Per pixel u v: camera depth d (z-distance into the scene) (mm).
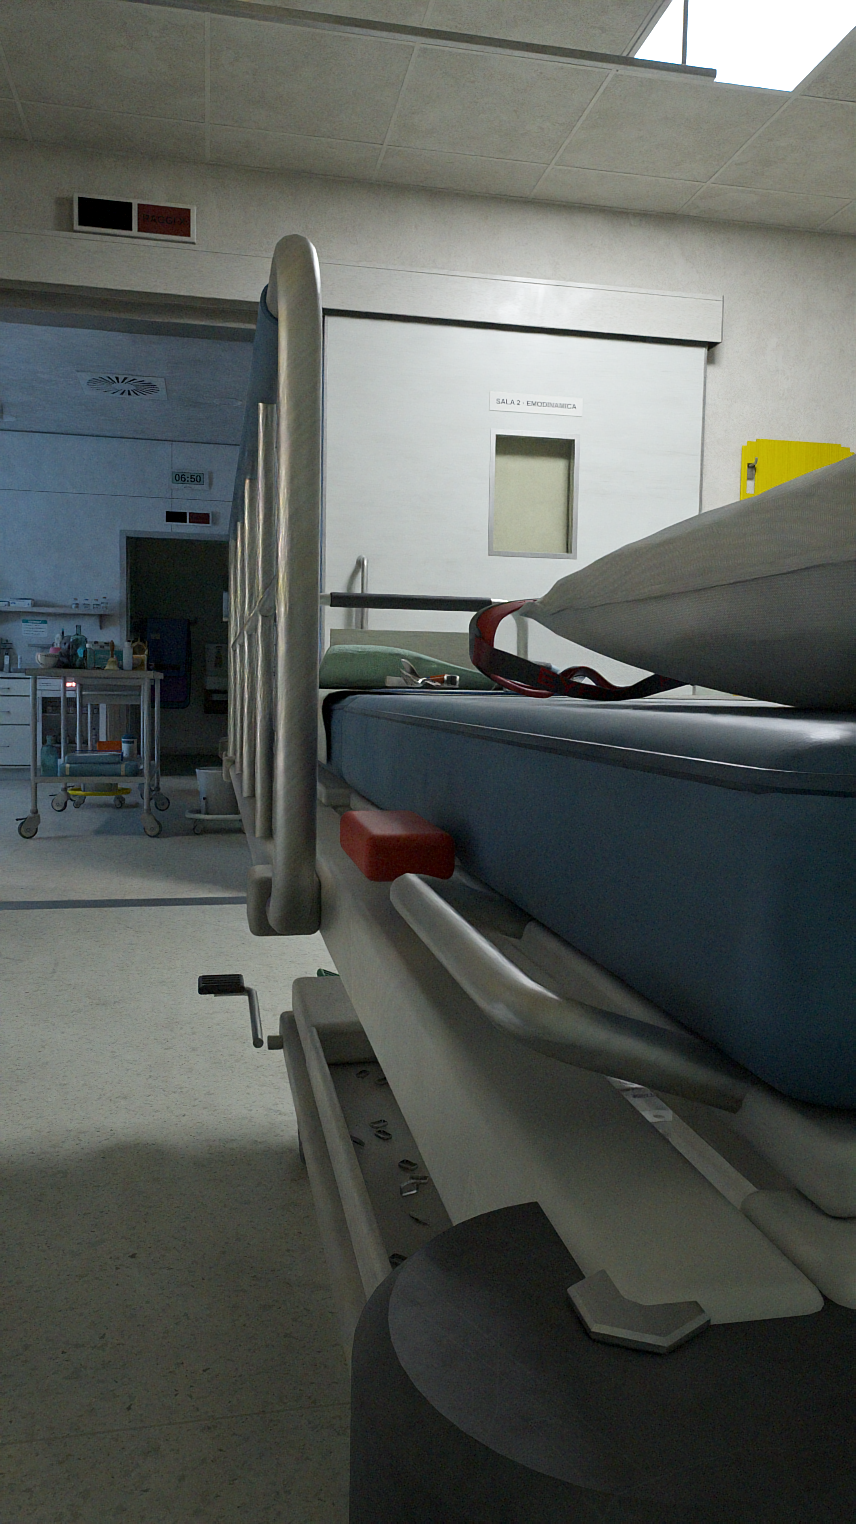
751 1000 218
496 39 2451
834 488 342
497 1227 211
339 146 3751
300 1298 1470
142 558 12289
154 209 3823
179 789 8519
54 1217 1681
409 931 449
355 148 3763
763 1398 162
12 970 3106
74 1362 1326
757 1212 215
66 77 3363
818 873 207
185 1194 1762
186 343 6889
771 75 3273
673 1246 198
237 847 5527
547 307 4054
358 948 480
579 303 4078
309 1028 1585
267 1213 1703
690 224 4267
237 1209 1715
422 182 4004
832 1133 213
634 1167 230
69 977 3042
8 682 8954
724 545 407
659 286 4258
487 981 255
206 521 9682
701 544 428
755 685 450
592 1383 165
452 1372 167
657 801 261
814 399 4419
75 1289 1484
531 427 4113
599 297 4092
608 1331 174
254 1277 1520
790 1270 191
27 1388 1277
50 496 9453
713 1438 153
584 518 4177
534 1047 239
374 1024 434
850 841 204
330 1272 1098
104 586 9590
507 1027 242
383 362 3986
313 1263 1559
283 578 535
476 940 285
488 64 3248
